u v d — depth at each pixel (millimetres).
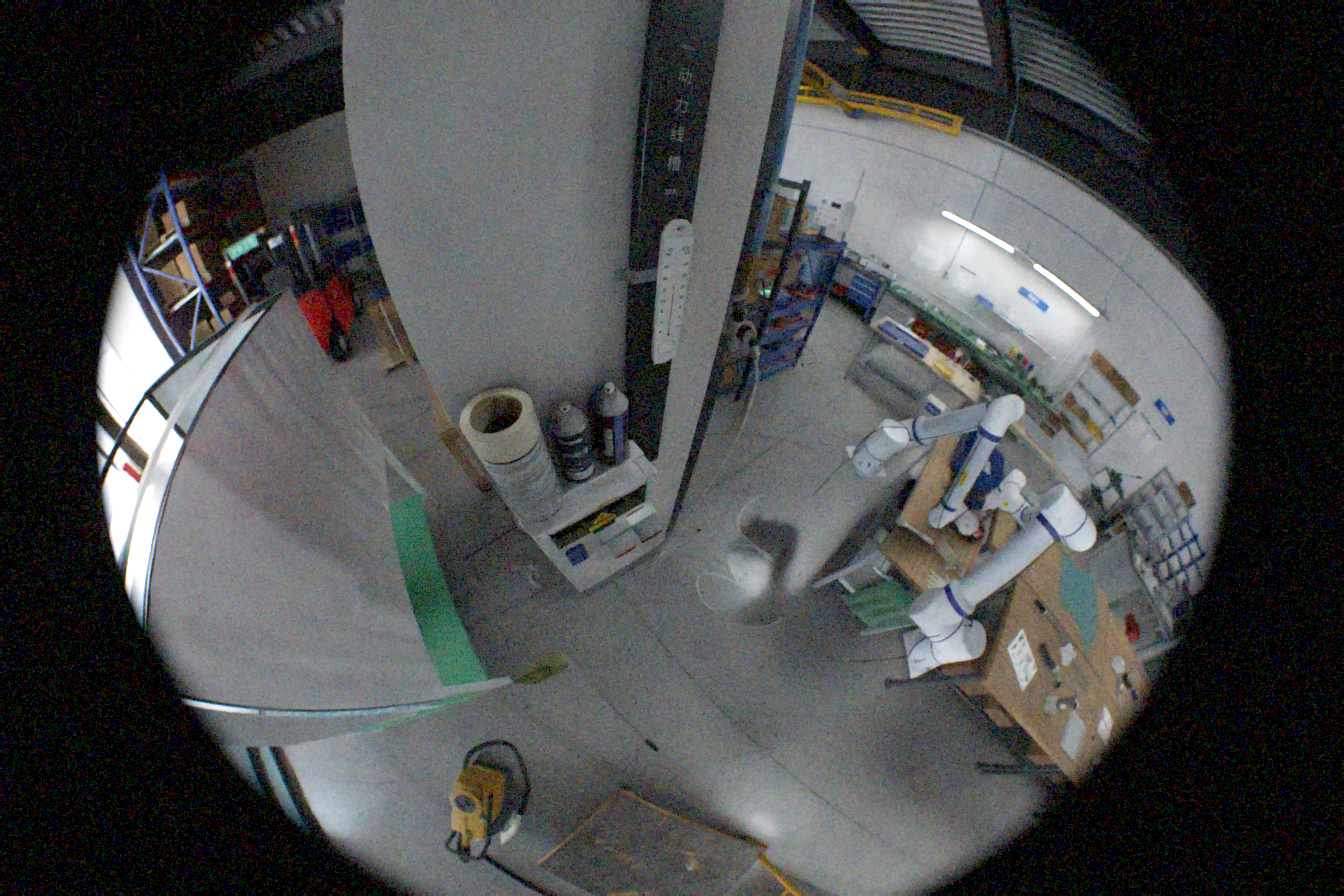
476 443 350
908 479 2130
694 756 1005
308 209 1839
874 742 956
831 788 774
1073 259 1743
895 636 1469
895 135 3010
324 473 667
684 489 1551
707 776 913
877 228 4256
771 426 2759
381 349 2877
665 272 434
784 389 3151
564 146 252
